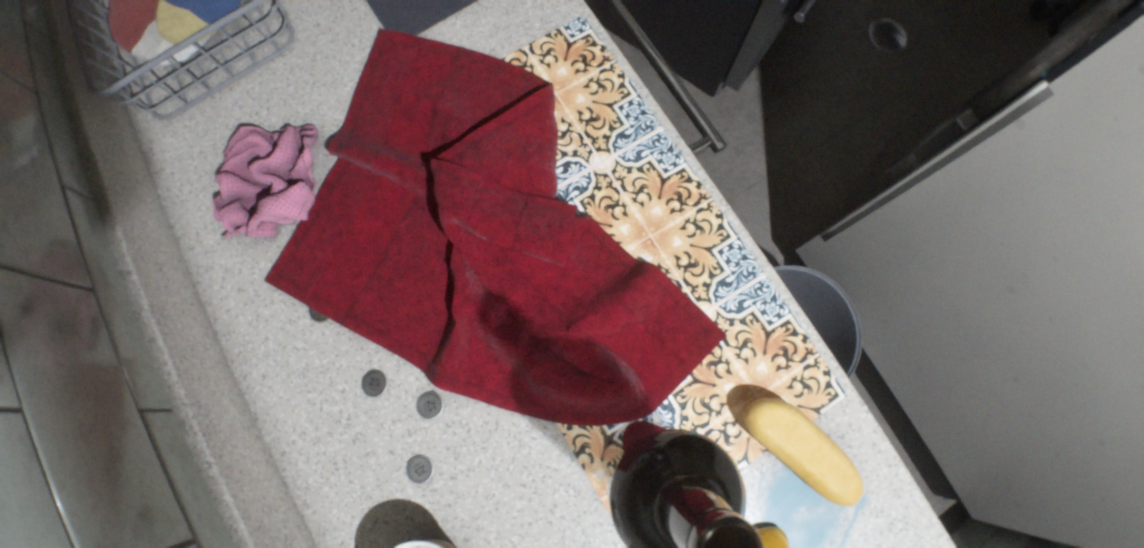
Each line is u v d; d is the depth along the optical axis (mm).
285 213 500
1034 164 632
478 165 520
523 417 506
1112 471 728
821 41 1610
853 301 1197
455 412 507
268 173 529
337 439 500
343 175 551
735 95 1568
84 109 482
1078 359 707
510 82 572
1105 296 622
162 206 544
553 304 510
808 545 482
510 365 508
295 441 499
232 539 397
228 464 426
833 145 1537
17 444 263
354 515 486
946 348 980
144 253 469
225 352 516
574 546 482
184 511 368
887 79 1585
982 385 934
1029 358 797
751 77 1581
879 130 1549
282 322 523
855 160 1528
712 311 527
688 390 511
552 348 500
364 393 510
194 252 537
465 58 579
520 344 502
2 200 340
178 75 581
